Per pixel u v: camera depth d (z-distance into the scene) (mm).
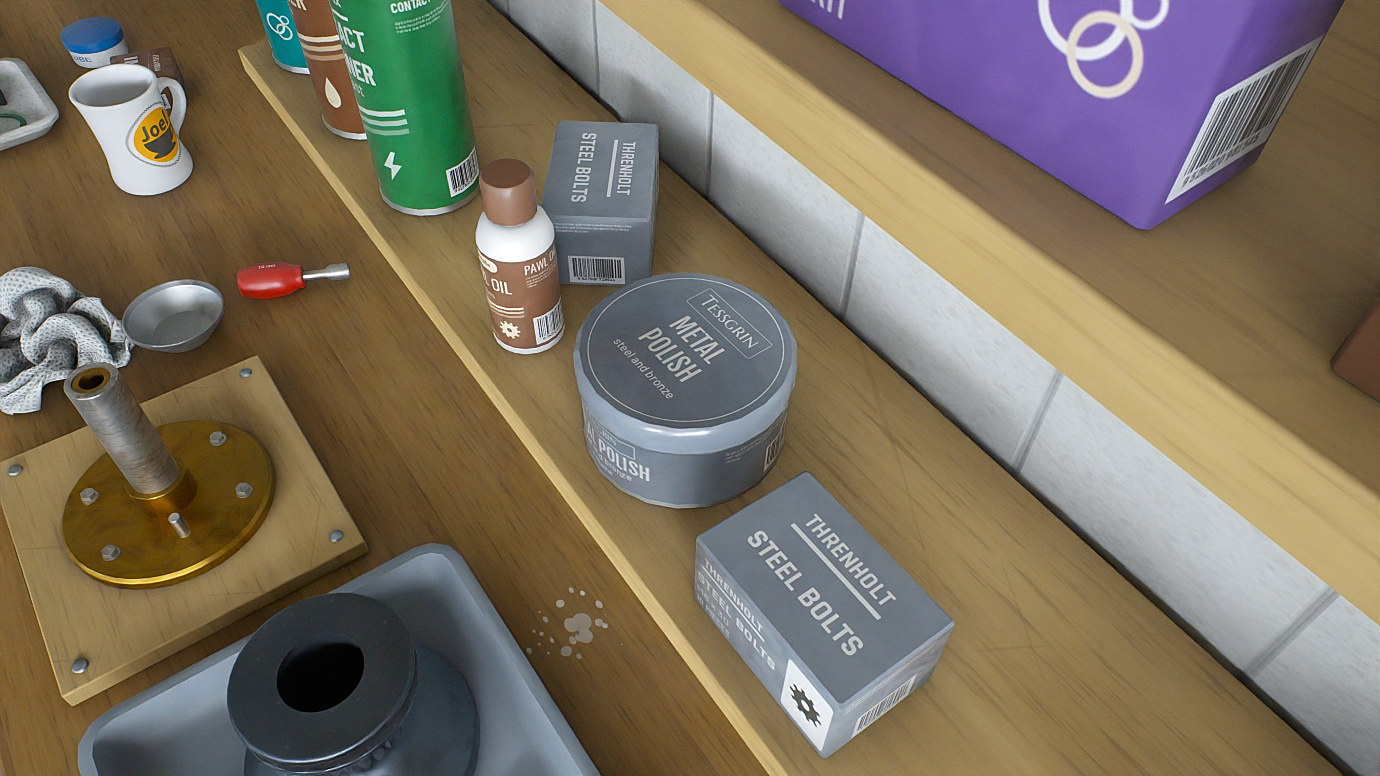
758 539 419
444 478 913
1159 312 158
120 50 1343
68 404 962
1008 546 480
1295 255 167
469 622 809
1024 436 495
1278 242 169
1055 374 458
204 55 1362
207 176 1192
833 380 547
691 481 473
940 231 184
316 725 620
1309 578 391
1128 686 435
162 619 796
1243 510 154
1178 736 421
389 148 593
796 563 412
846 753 413
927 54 189
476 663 792
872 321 561
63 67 1336
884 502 495
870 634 391
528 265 502
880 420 529
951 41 183
